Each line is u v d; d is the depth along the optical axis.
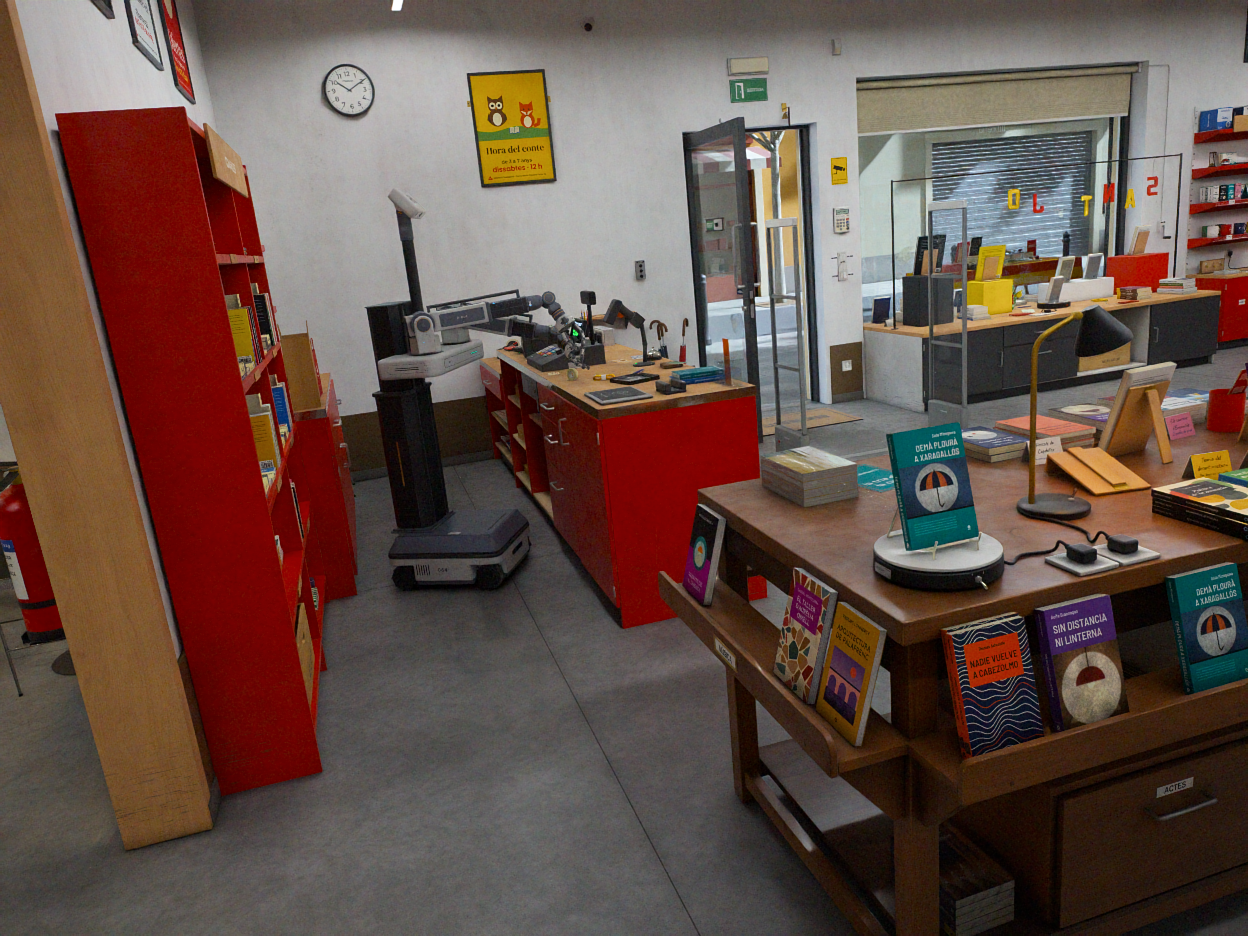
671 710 2.933
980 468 2.205
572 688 3.141
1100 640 1.507
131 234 2.314
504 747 2.815
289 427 3.722
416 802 2.579
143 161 2.287
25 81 2.041
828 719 1.596
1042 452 2.193
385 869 2.310
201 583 2.554
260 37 5.640
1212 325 7.312
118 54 3.137
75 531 2.276
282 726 2.712
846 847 2.038
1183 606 1.558
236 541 2.556
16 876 2.431
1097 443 2.208
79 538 2.282
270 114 5.750
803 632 1.694
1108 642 1.511
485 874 2.254
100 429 2.241
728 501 2.146
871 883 1.922
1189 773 1.760
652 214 6.607
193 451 2.471
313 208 5.942
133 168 2.284
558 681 3.201
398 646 3.621
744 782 2.407
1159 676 1.640
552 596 3.971
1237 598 1.589
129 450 2.417
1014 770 1.397
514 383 5.632
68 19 2.551
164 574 2.559
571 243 6.483
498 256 6.355
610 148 6.415
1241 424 2.290
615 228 6.551
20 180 2.080
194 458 2.476
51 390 2.191
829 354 7.279
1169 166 7.834
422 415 4.159
